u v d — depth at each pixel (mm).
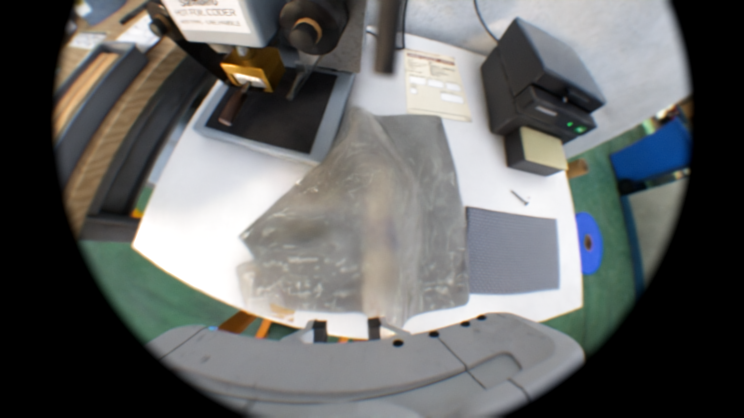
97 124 142
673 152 705
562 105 249
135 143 242
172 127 328
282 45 367
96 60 171
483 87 425
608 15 288
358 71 249
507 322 61
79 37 235
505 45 349
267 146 253
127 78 184
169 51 239
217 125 252
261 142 252
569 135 285
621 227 991
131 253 557
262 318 602
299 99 297
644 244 749
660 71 311
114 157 176
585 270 480
